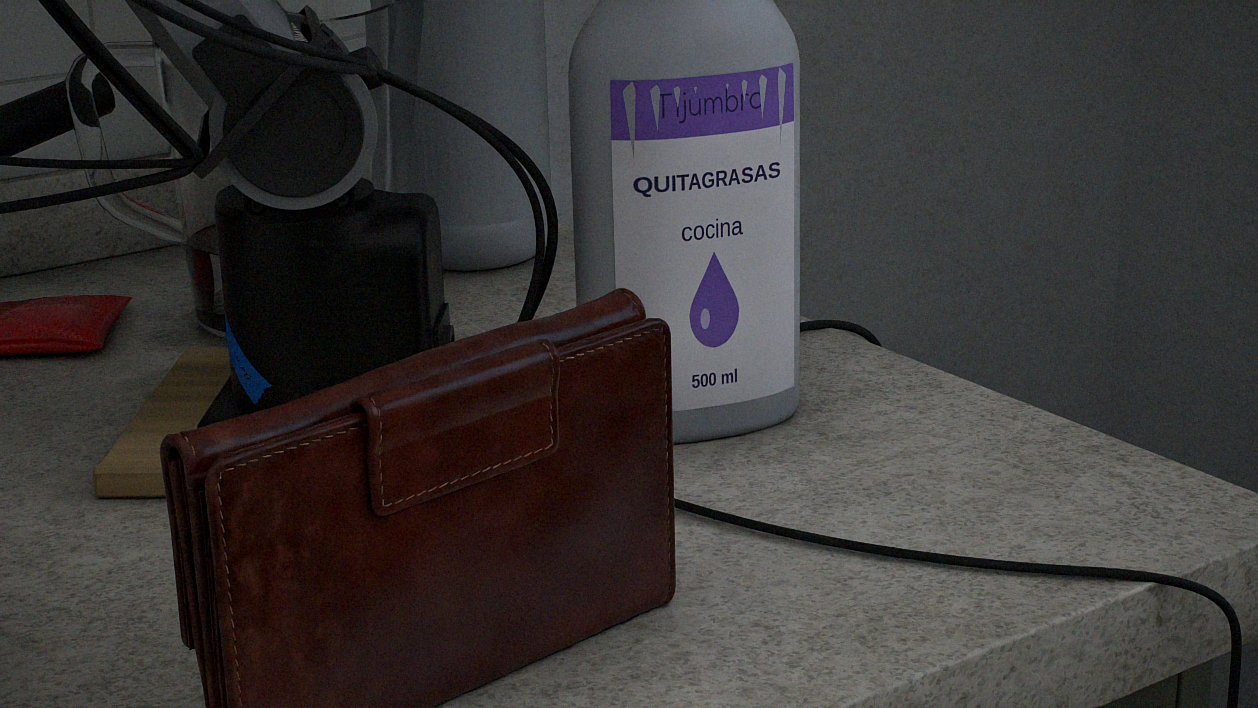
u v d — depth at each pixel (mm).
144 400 859
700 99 749
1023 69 1441
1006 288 1491
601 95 748
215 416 792
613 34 743
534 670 620
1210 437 1514
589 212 767
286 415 549
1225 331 1480
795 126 777
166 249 1081
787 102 769
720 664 621
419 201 784
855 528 714
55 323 925
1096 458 770
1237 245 1454
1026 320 1513
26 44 1020
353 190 760
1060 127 1479
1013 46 1429
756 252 778
